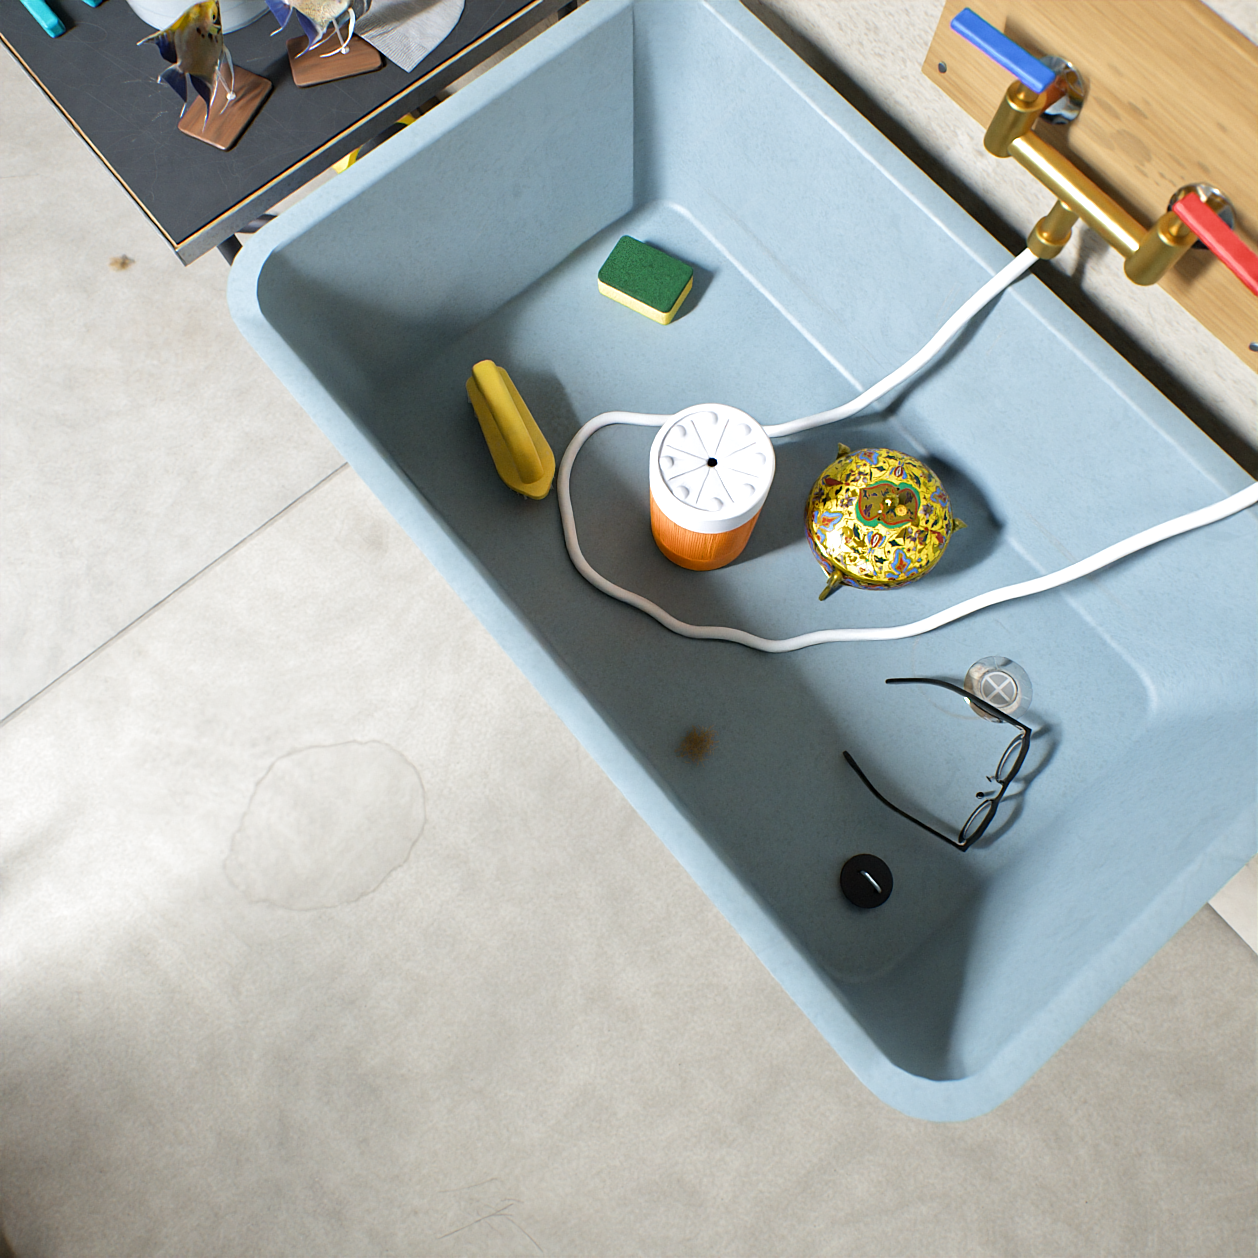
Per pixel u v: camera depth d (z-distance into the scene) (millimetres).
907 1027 757
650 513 1009
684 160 1029
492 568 996
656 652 973
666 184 1071
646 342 1057
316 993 1465
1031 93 671
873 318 946
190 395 1709
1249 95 606
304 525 1647
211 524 1650
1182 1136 1404
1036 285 779
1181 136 661
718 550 916
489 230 956
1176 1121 1409
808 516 935
